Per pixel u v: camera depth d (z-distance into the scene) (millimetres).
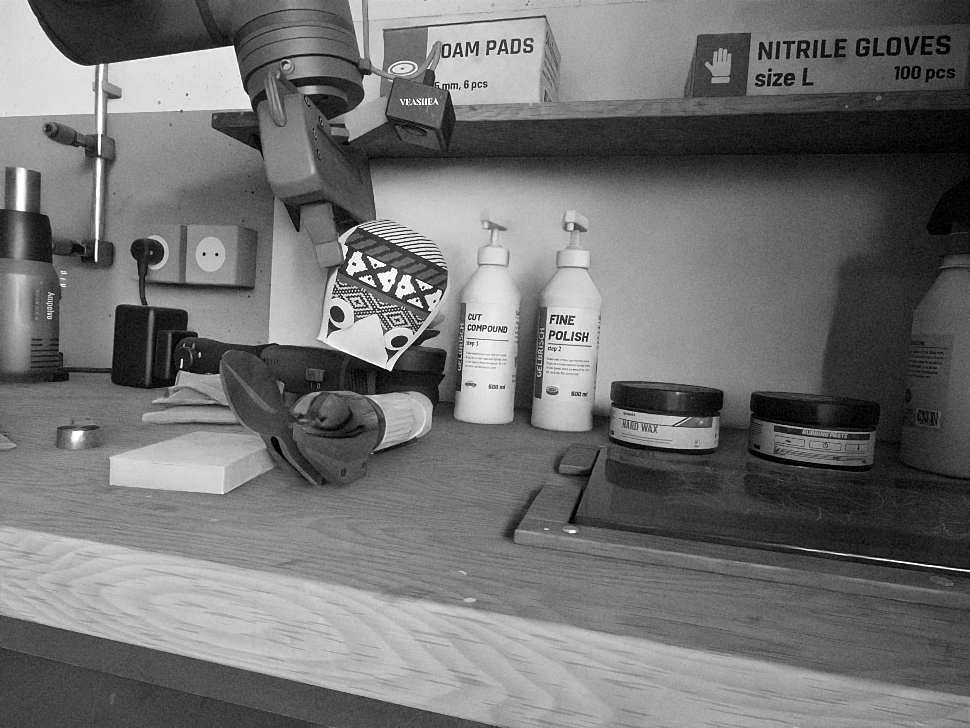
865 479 427
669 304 738
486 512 329
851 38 568
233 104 909
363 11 492
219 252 866
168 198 943
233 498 326
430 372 658
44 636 306
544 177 769
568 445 543
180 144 934
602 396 761
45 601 259
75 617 256
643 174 739
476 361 632
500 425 634
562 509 318
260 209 904
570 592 233
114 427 498
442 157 798
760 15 701
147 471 331
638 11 734
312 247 852
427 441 521
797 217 699
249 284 893
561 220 766
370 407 384
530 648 208
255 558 247
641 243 743
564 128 657
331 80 489
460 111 654
